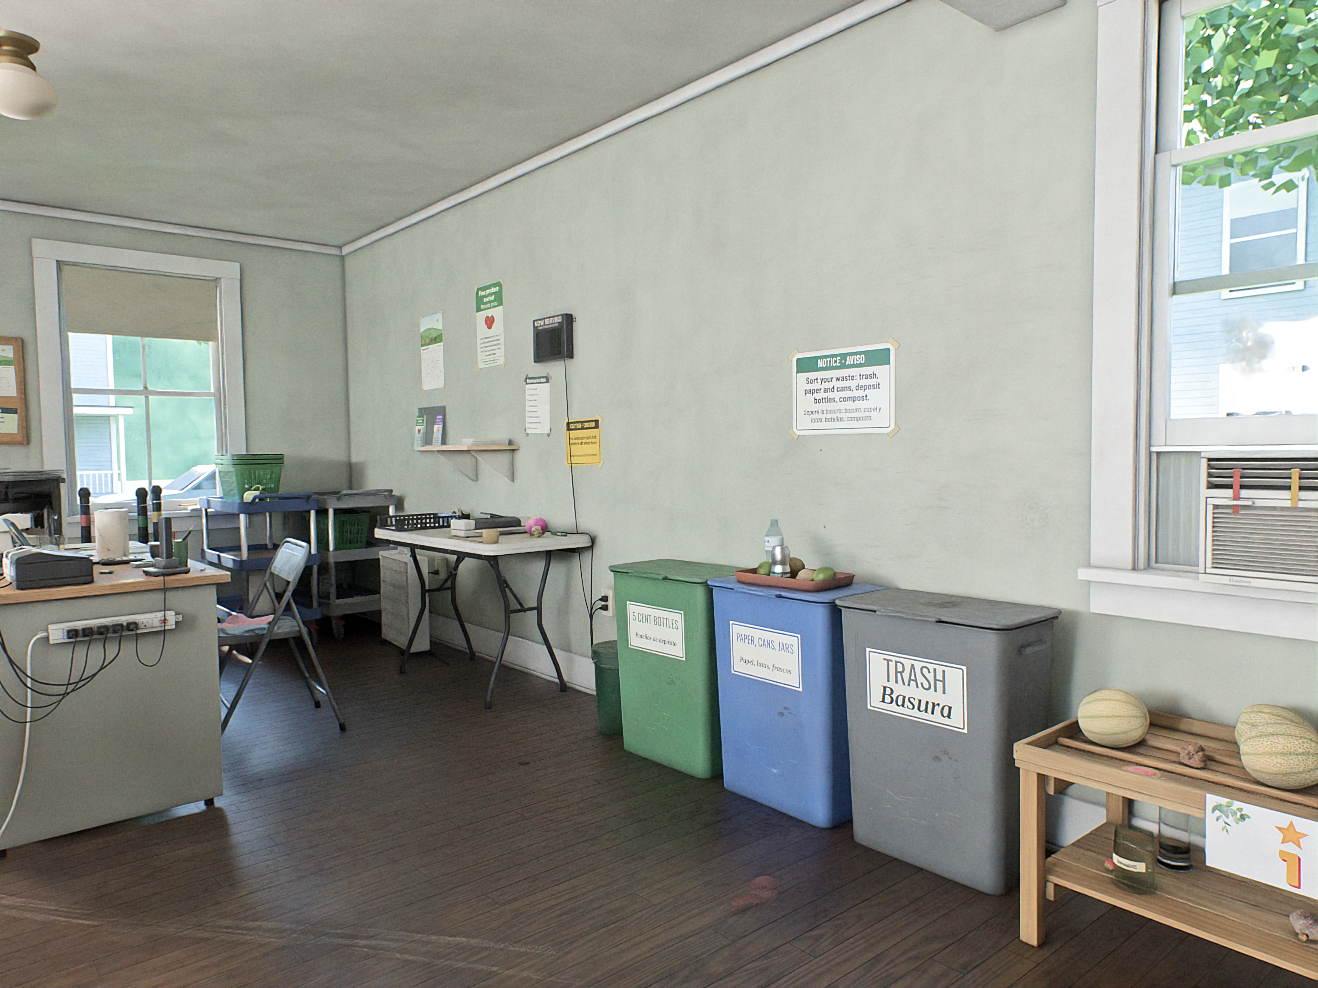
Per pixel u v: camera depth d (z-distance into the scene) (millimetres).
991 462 2636
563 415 4303
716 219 3460
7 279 5056
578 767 3222
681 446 3667
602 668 3579
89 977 1984
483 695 4186
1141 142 2293
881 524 2938
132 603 2775
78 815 2702
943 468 2756
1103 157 2345
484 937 2111
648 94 3614
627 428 3932
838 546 3076
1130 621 2359
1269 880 1683
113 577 2859
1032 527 2549
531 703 4043
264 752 3438
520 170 4445
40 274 5135
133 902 2309
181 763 2876
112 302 5377
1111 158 2330
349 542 5950
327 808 2888
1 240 5035
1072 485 2458
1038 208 2500
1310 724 1964
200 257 5678
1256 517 2022
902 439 2864
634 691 3323
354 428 6249
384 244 5750
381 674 4611
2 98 3030
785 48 3127
